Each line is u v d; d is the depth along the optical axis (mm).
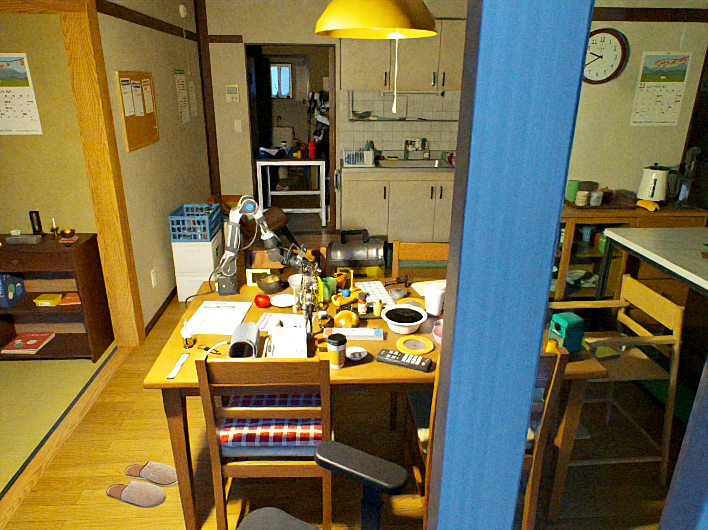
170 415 1658
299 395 1900
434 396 1554
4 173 2864
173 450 1711
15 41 2636
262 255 2394
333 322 1953
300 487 2077
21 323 3166
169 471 2099
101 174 2773
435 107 5081
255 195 5335
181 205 3885
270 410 1552
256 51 6772
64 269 2767
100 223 2867
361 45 4519
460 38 4541
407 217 4866
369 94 5006
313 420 1750
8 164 2848
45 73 2696
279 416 1563
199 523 1905
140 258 3206
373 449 2294
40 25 2616
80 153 2847
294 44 4812
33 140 2810
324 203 5649
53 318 3165
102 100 2660
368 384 1675
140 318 3168
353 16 1462
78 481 2099
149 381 1565
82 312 2860
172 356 1704
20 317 3152
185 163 4258
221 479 1650
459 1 4764
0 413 2521
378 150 5184
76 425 2435
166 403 1640
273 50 6778
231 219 2102
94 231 3006
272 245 2192
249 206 2087
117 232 2890
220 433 1704
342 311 1902
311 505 1990
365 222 4862
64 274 3069
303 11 4726
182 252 3670
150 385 1566
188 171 4348
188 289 3773
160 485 2074
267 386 1658
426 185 4767
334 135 5124
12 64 2670
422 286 2300
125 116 2957
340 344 1594
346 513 1954
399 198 4797
